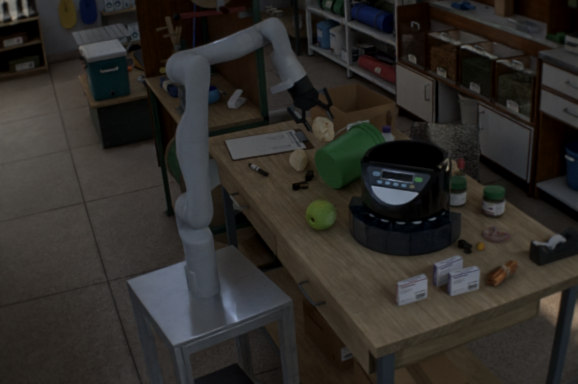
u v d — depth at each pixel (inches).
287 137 111.67
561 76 140.05
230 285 86.62
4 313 129.93
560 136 154.70
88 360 116.51
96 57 193.28
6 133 223.13
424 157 83.69
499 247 78.45
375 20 222.88
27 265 146.17
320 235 83.70
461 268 73.03
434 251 78.32
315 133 85.02
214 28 144.90
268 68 266.57
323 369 100.36
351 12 237.50
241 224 130.44
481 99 169.75
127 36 229.03
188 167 76.80
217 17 140.89
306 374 99.59
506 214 85.19
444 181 77.53
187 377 79.11
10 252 151.59
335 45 257.48
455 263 72.30
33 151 206.45
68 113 236.14
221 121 122.88
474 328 73.29
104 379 111.88
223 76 146.32
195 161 76.59
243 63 130.73
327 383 97.55
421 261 77.08
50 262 146.93
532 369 107.43
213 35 146.86
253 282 86.94
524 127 154.84
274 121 154.50
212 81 144.65
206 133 76.50
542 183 156.92
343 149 91.73
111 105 199.69
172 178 182.11
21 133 221.85
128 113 202.62
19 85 274.13
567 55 140.64
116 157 197.44
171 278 88.74
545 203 157.07
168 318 80.97
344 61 252.15
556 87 142.38
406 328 66.56
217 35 143.83
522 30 166.87
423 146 83.17
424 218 77.89
